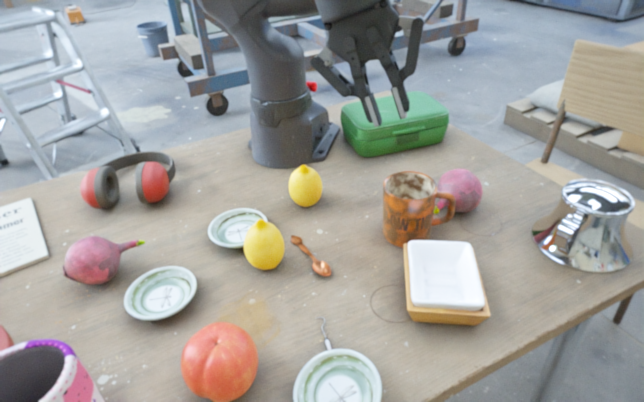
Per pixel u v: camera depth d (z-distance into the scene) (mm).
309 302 612
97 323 603
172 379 528
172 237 743
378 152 915
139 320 603
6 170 2446
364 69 507
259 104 846
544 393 889
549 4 4491
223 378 460
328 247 702
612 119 1198
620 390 1254
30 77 2073
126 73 3653
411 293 554
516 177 832
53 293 654
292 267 670
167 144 2598
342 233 728
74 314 619
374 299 610
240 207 802
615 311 1468
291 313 598
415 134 908
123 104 3123
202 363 465
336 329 573
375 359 534
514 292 607
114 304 629
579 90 1243
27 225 779
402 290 621
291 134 874
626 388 1258
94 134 2757
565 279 622
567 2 4298
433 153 919
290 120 861
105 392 520
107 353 563
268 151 895
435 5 3241
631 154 2011
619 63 1138
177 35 3297
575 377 1289
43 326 605
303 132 879
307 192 751
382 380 512
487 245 686
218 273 668
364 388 486
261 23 772
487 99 2863
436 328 566
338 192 824
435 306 544
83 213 813
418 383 507
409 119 895
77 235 762
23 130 2003
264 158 907
